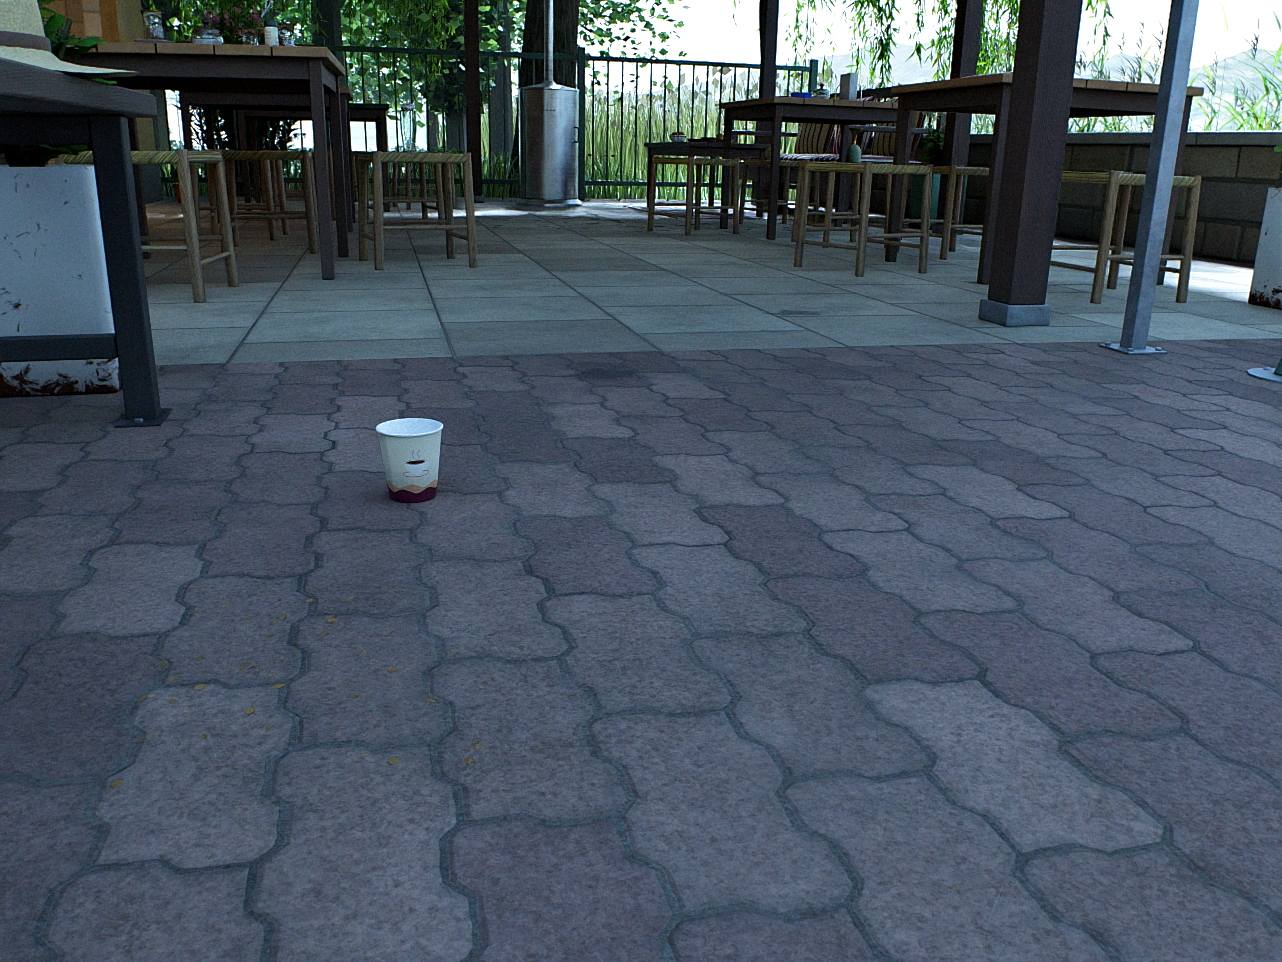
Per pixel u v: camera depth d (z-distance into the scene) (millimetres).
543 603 860
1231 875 541
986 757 650
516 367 1796
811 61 8447
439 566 931
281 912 501
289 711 684
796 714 697
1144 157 4900
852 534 1036
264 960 470
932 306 2694
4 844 541
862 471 1246
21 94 863
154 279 2896
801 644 799
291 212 3890
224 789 598
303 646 774
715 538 1016
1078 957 484
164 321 2197
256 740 649
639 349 1989
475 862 543
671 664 762
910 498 1151
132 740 643
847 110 4680
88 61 2644
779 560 965
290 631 798
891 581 922
